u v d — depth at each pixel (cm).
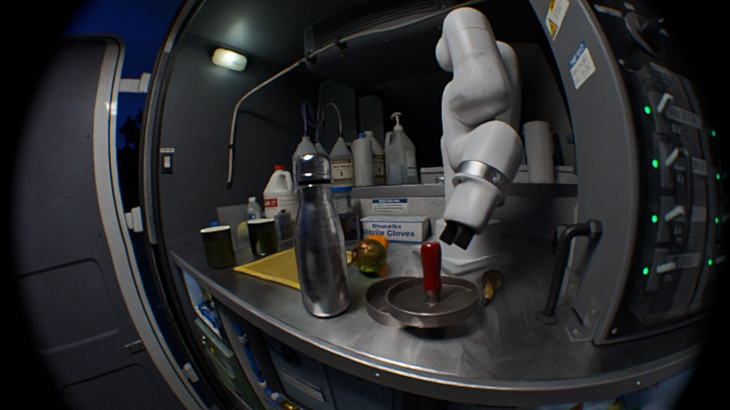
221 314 45.9
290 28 65.6
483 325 20.9
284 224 72.9
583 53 10.3
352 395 36.8
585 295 15.8
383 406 33.3
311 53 65.1
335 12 58.3
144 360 42.1
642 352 5.7
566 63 14.8
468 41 20.9
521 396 10.5
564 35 12.1
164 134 53.5
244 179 93.6
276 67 93.0
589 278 15.6
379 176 103.1
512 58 26.9
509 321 20.4
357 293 32.9
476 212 21.9
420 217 67.3
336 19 59.3
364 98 118.6
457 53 23.0
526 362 13.4
